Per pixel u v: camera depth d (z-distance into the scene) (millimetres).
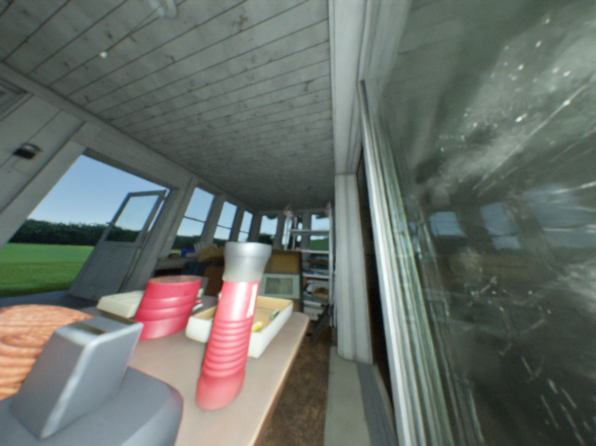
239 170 2322
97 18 832
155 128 1587
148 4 774
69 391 72
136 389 92
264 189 2971
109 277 1821
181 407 88
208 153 1952
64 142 1301
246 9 772
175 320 240
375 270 2682
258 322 260
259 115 1367
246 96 1206
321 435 566
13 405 76
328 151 1787
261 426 118
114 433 70
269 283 1463
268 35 860
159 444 72
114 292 1704
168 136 1691
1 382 113
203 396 129
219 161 2115
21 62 1061
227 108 1317
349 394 731
